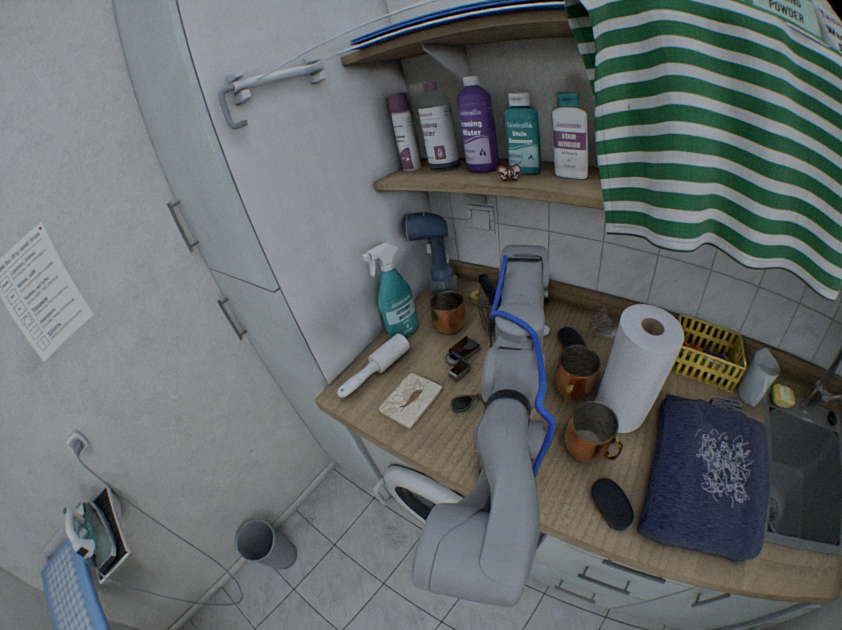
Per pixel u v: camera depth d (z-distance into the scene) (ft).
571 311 2.767
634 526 1.309
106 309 2.174
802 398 1.185
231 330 3.320
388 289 2.657
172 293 2.686
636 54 0.520
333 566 3.958
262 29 1.368
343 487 4.995
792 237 0.440
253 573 3.938
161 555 2.888
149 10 0.960
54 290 1.716
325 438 4.193
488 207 2.793
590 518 1.450
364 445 3.410
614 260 2.323
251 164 1.701
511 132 1.852
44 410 1.731
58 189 1.523
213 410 3.331
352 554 4.076
